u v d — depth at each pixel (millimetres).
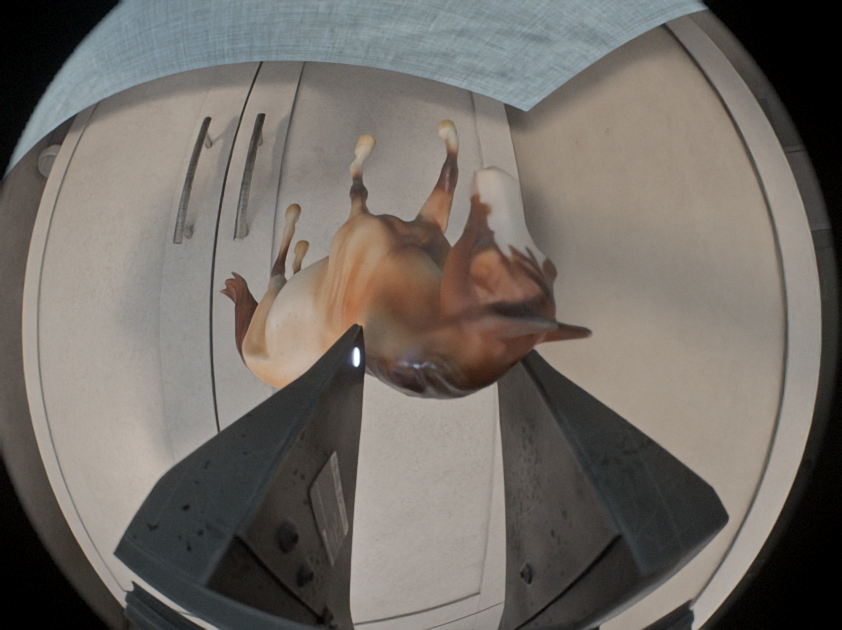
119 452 247
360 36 152
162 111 276
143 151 271
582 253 400
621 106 279
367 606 350
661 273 278
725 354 193
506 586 61
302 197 359
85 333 238
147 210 281
